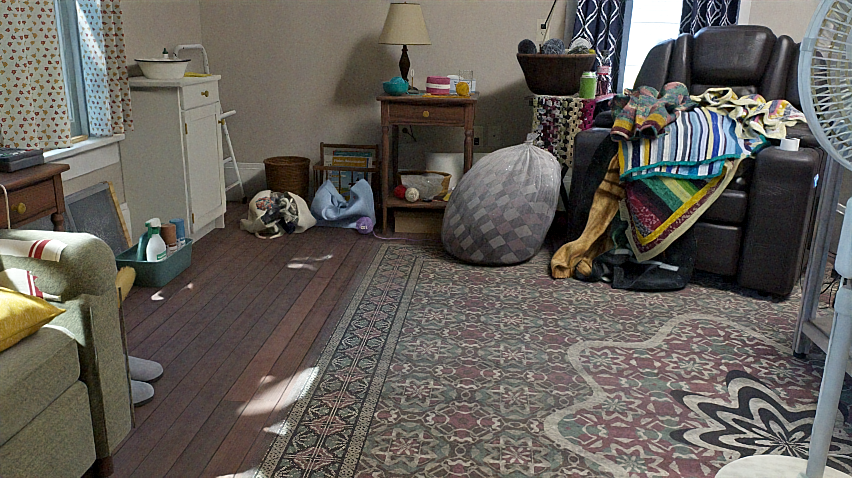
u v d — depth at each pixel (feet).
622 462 5.929
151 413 6.547
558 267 10.419
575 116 11.164
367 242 11.771
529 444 6.155
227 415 6.542
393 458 5.915
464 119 11.497
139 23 11.130
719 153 9.428
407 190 12.116
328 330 8.355
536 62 11.372
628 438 6.277
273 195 12.861
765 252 9.358
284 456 5.910
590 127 11.154
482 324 8.597
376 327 8.448
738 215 9.466
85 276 4.969
